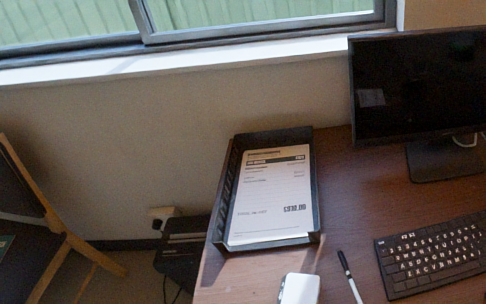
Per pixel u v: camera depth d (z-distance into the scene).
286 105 0.916
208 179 1.026
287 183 0.780
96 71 0.745
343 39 0.872
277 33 0.880
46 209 0.790
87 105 0.798
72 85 0.758
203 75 0.817
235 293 0.535
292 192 0.754
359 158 0.862
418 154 0.850
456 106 0.751
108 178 0.954
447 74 0.707
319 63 0.862
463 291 0.527
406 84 0.705
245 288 0.545
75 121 0.817
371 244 0.632
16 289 0.631
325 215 0.701
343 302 0.523
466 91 0.735
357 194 0.753
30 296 0.664
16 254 0.722
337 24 0.914
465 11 0.861
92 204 1.010
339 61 0.871
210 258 0.598
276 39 0.885
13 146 0.821
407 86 0.707
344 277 0.568
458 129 0.786
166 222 1.005
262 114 0.918
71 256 1.124
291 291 0.522
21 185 0.722
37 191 0.770
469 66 0.705
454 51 0.683
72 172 0.915
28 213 0.759
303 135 0.916
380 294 0.535
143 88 0.804
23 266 0.694
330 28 0.899
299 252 0.618
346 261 0.594
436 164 0.813
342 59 0.869
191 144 0.933
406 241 0.617
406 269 0.563
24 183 0.730
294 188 0.766
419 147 0.874
